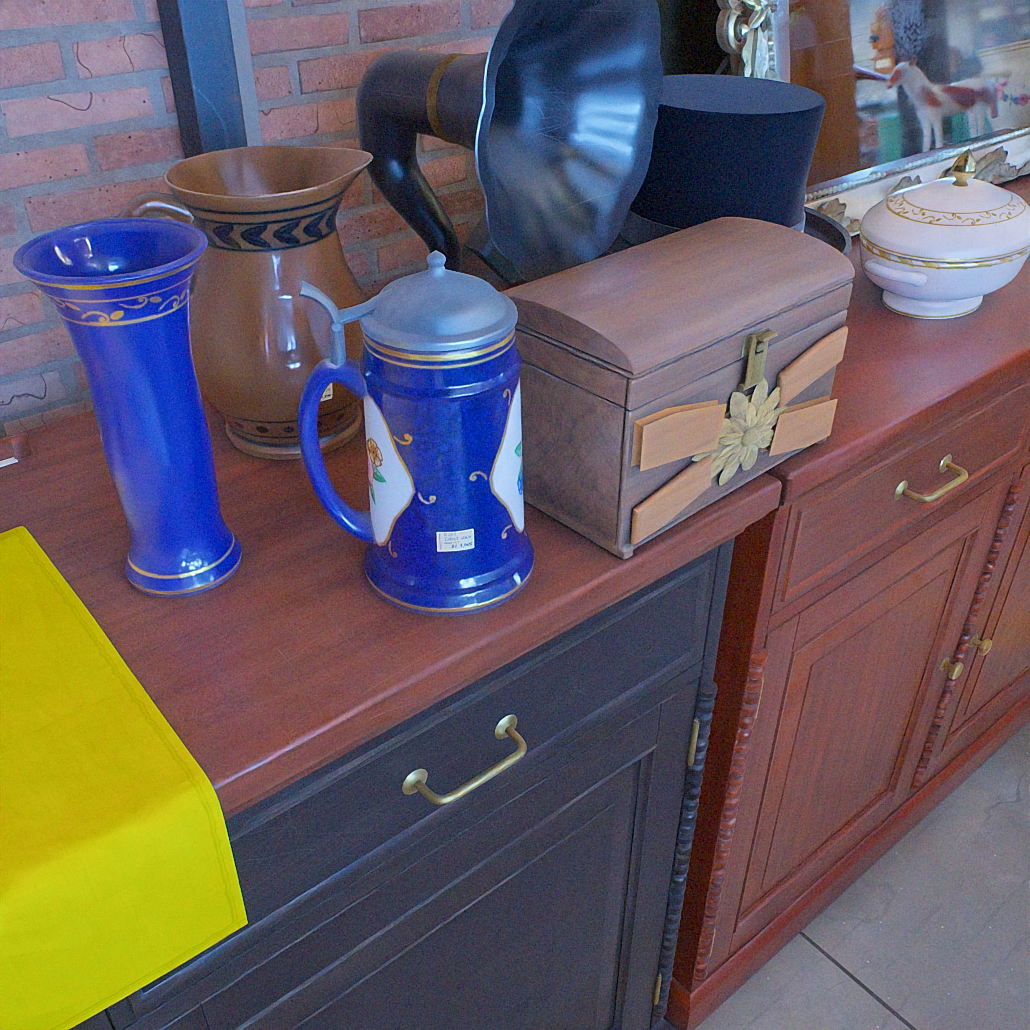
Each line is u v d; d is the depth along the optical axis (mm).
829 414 906
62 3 913
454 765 794
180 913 618
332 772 702
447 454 663
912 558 1223
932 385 1032
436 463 667
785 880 1476
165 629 716
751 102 970
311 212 799
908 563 1222
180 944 631
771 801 1298
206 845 606
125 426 672
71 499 856
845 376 1049
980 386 1062
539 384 774
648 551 796
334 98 1122
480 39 1206
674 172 988
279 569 774
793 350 831
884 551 1159
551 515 828
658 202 1016
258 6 1025
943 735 1659
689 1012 1409
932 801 1748
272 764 623
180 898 612
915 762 1623
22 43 908
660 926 1227
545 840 955
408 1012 924
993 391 1144
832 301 840
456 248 1017
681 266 798
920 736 1577
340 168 873
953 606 1398
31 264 625
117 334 630
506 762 781
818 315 834
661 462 748
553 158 949
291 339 832
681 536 816
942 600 1381
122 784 598
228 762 613
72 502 852
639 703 944
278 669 682
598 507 778
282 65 1068
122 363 645
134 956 609
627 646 883
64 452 921
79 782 599
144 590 747
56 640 705
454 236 1015
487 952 971
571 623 782
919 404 998
